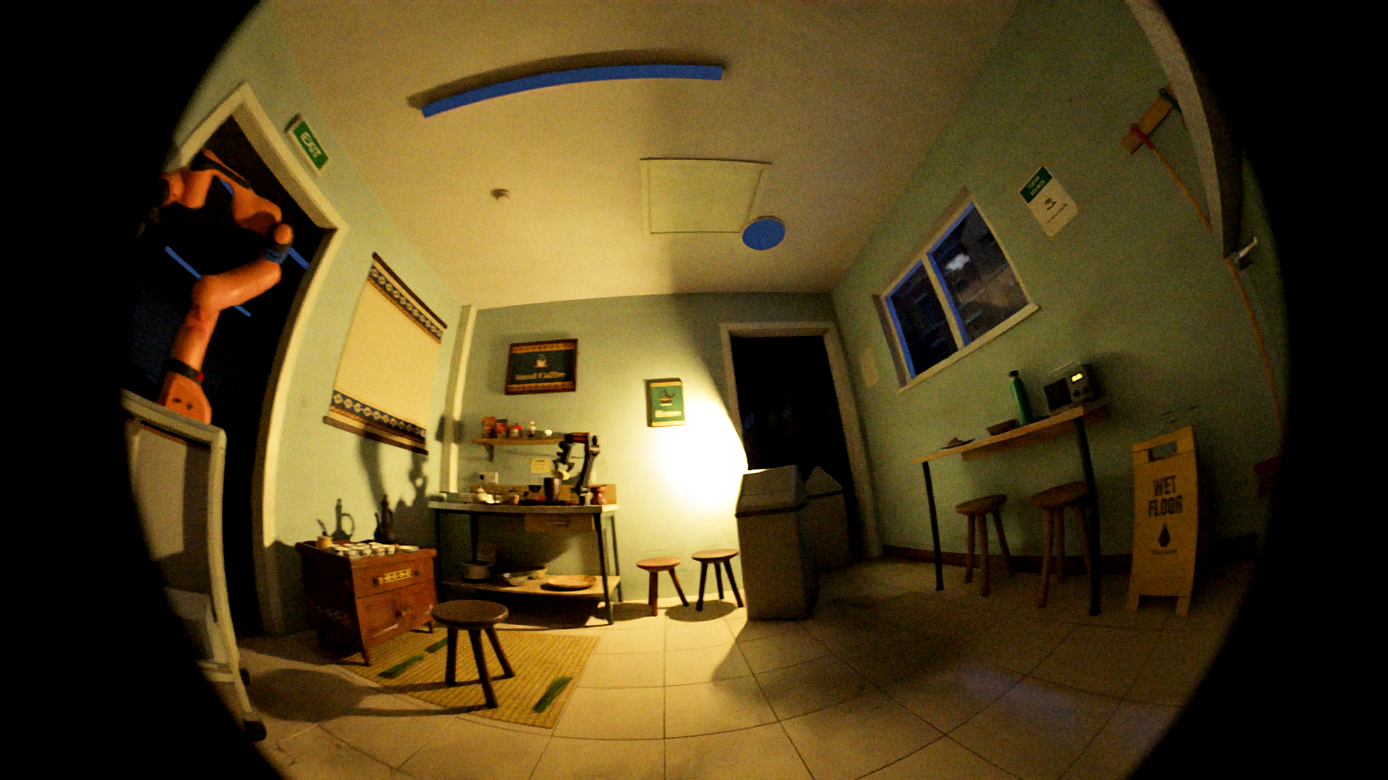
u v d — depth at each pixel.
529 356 2.583
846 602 1.516
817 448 3.632
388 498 1.436
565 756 0.465
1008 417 1.279
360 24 0.391
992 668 0.532
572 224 2.002
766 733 0.585
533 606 1.768
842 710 0.621
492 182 1.533
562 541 2.126
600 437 2.433
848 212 2.122
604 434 2.445
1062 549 0.781
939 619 0.987
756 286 2.961
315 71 0.422
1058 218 0.854
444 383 2.269
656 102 1.300
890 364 2.306
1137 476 0.479
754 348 4.260
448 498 2.091
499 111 1.143
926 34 0.853
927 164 1.592
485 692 0.632
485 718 0.545
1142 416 0.558
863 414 2.704
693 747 0.549
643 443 2.456
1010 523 1.195
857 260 2.602
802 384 3.986
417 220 1.588
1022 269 1.120
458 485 2.142
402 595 0.907
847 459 2.980
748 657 1.093
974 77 0.996
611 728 0.625
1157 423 0.486
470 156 1.324
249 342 1.764
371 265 1.366
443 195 1.494
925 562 1.796
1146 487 0.430
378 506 1.329
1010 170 1.033
